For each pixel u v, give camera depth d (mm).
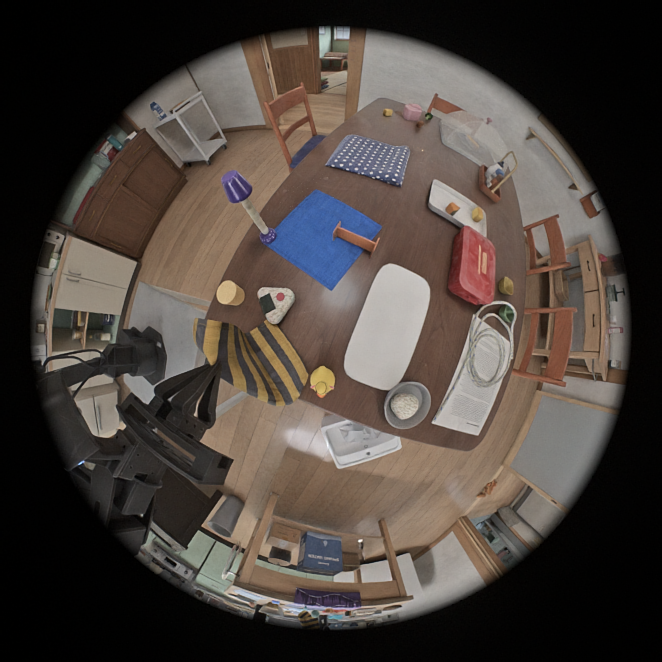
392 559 521
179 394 102
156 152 562
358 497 999
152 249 1090
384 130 333
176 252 1084
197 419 107
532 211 739
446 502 982
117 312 915
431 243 313
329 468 1014
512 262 313
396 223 314
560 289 753
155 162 630
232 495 992
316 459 1018
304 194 317
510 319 285
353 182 319
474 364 301
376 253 311
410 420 273
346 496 1000
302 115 1170
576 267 646
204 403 129
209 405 129
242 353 223
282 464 1015
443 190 315
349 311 306
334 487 1005
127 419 66
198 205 1104
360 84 504
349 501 997
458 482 994
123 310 1016
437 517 970
